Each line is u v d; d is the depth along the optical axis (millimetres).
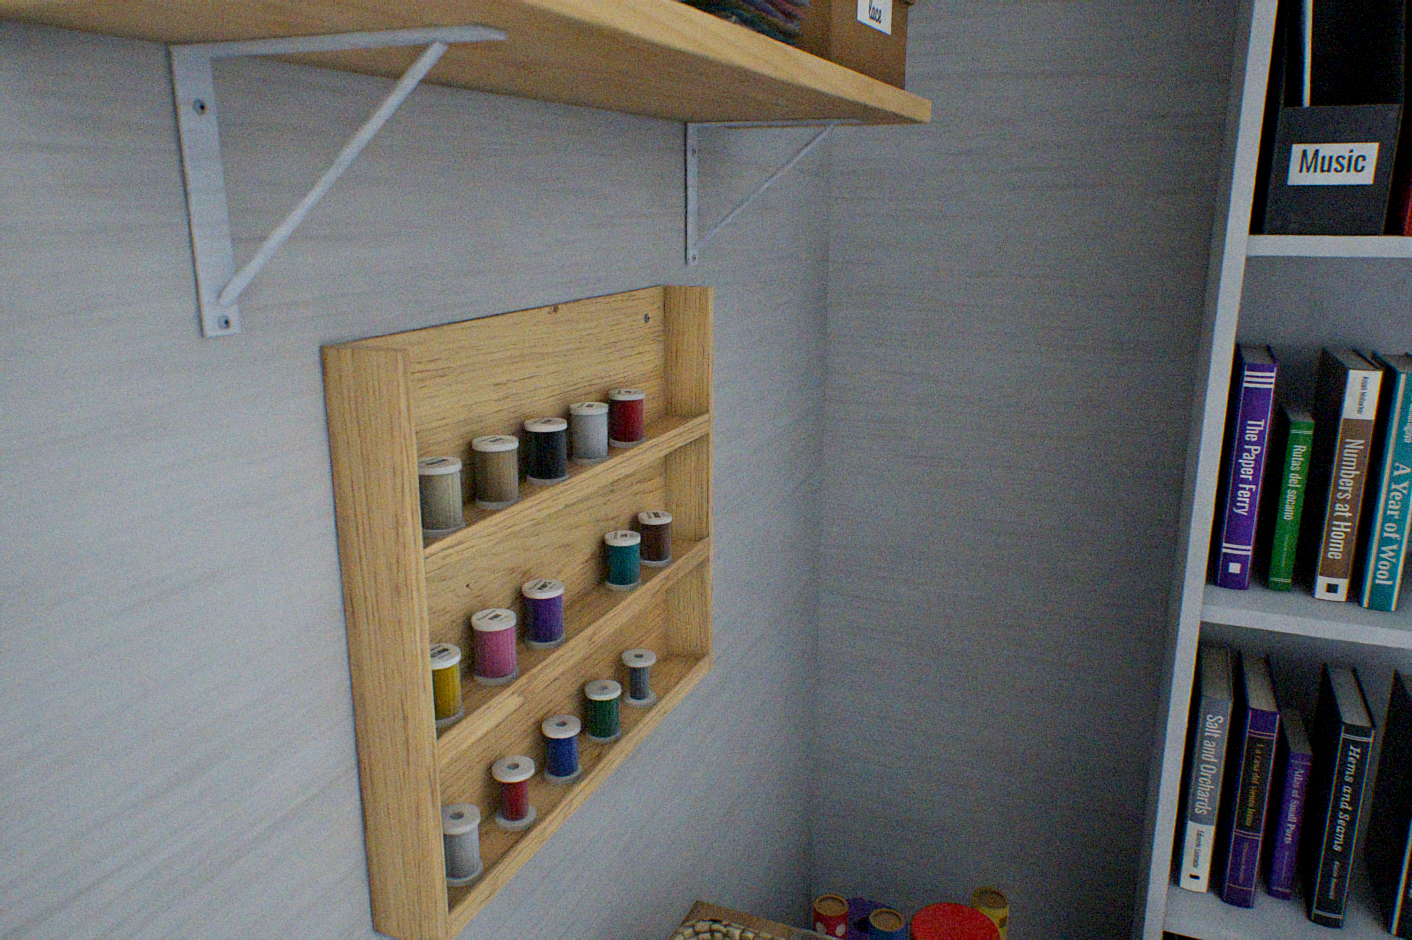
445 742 621
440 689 637
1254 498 1084
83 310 442
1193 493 1056
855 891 1642
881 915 1308
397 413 557
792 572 1415
